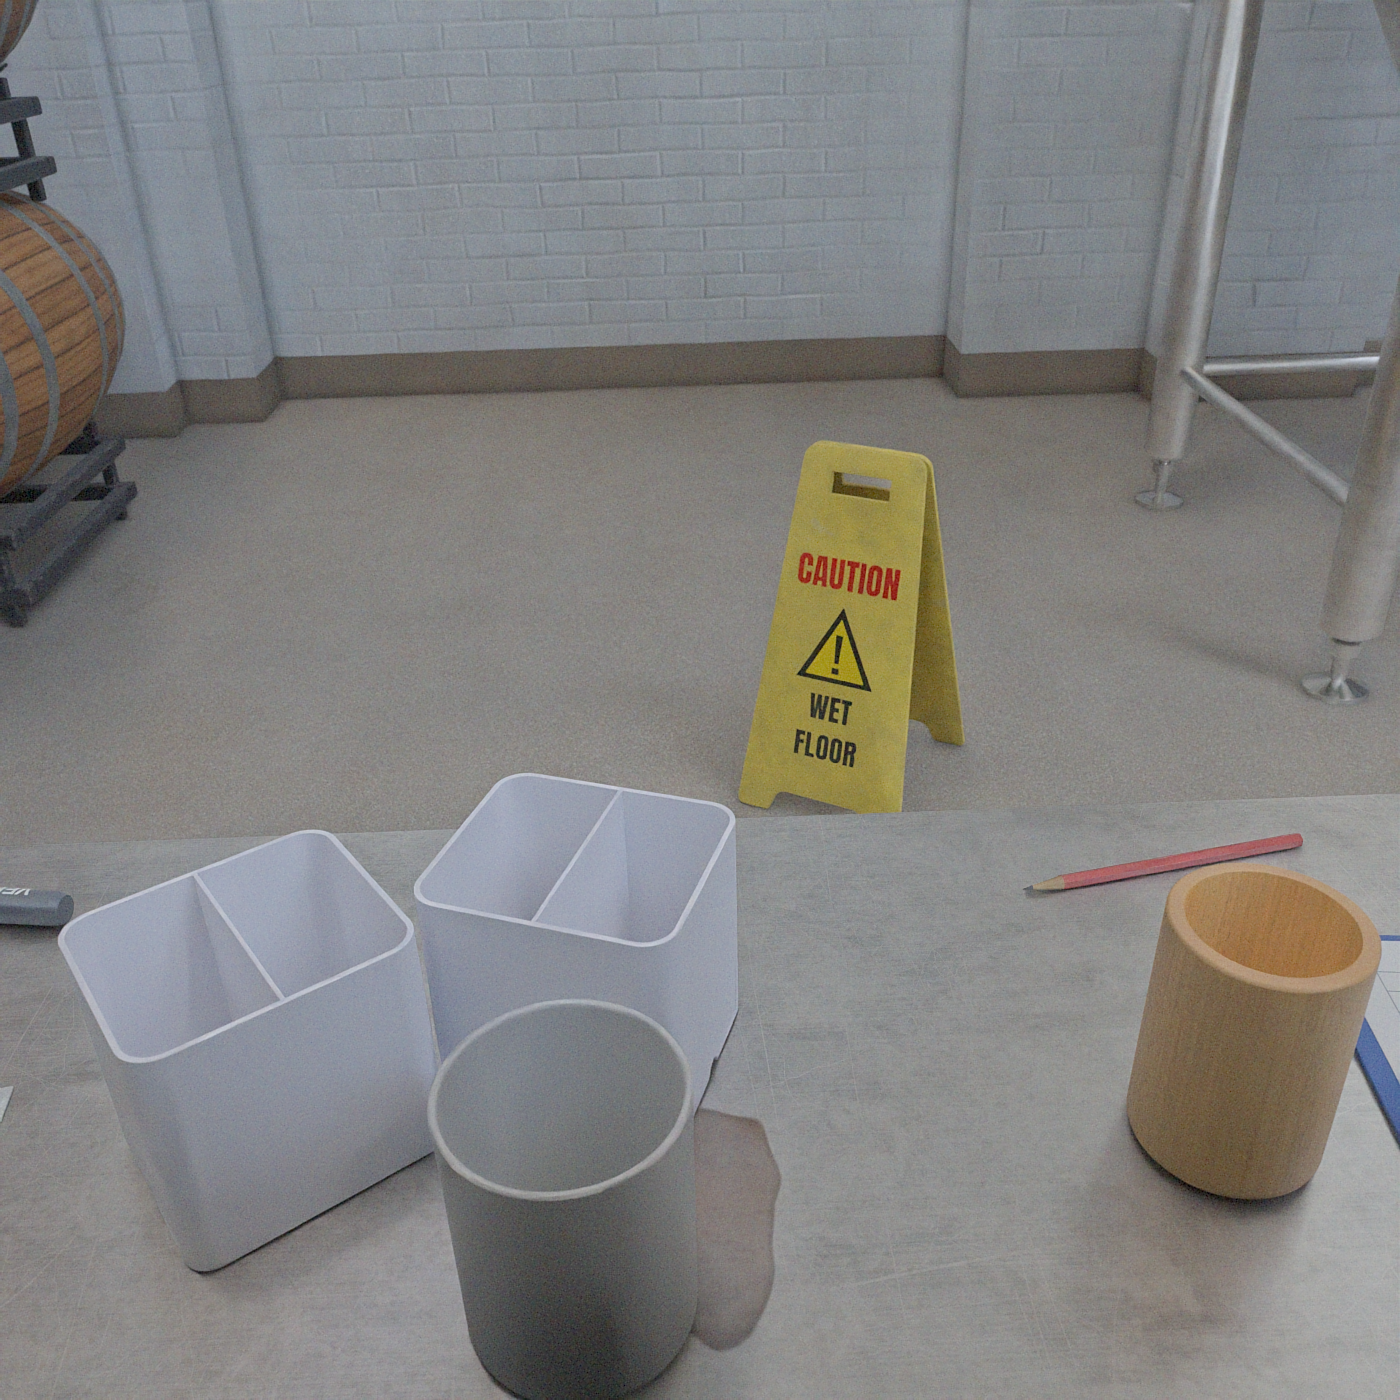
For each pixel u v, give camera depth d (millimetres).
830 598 2136
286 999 431
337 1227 471
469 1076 416
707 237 4299
